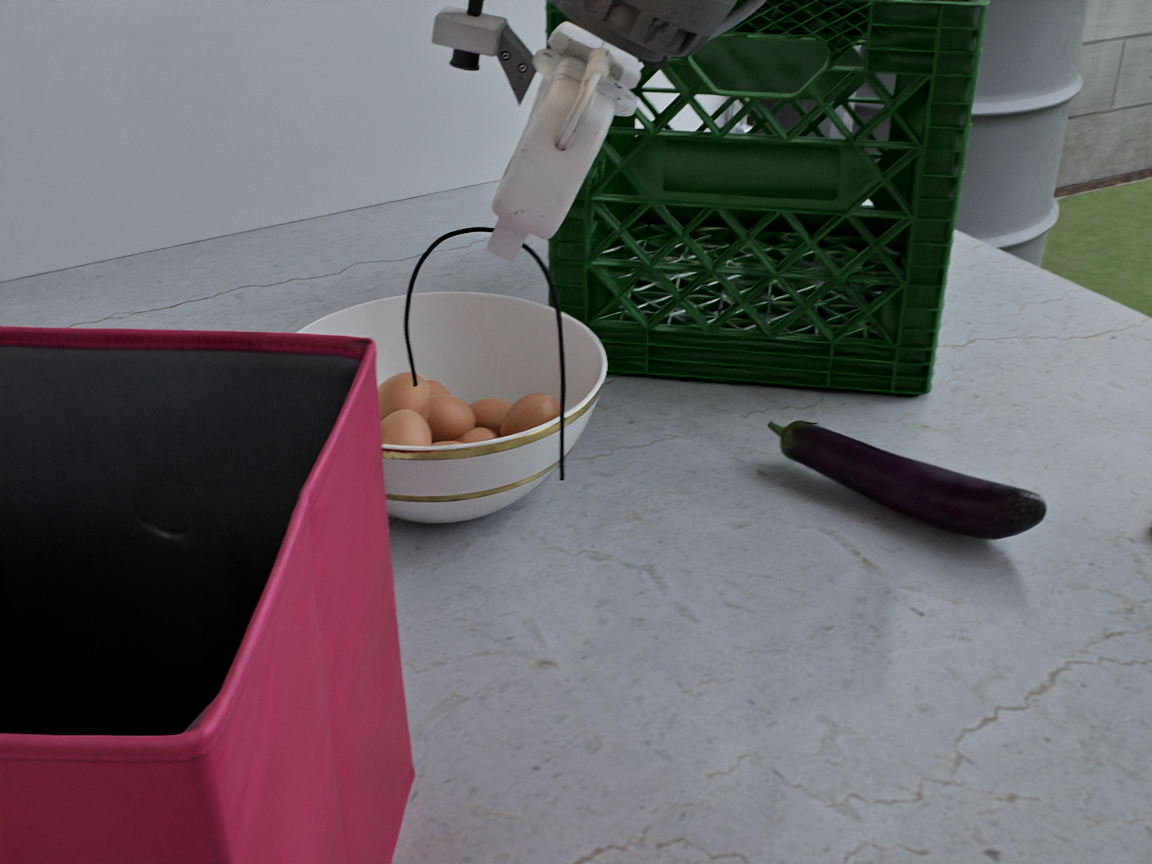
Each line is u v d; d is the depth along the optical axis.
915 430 1.106
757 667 0.847
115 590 0.711
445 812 0.741
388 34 1.473
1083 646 0.864
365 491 0.610
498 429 1.015
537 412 0.979
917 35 1.003
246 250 1.441
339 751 0.588
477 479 0.901
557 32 0.755
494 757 0.778
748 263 1.363
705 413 1.131
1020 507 0.925
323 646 0.554
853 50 1.328
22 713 0.762
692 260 1.372
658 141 1.078
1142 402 1.148
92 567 0.703
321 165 1.500
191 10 1.349
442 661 0.852
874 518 0.993
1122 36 3.486
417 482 0.896
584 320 1.161
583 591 0.916
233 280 1.372
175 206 1.432
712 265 1.124
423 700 0.820
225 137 1.427
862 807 0.743
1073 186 3.659
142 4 1.321
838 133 2.281
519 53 0.716
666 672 0.843
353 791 0.615
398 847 0.718
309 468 0.663
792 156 1.067
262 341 0.630
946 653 0.859
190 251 1.439
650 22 0.671
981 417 1.125
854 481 0.998
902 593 0.914
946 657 0.855
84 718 0.762
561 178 0.656
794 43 1.334
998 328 1.274
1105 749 0.782
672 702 0.819
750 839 0.723
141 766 0.400
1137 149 3.717
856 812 0.740
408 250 1.440
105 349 0.638
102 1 1.300
